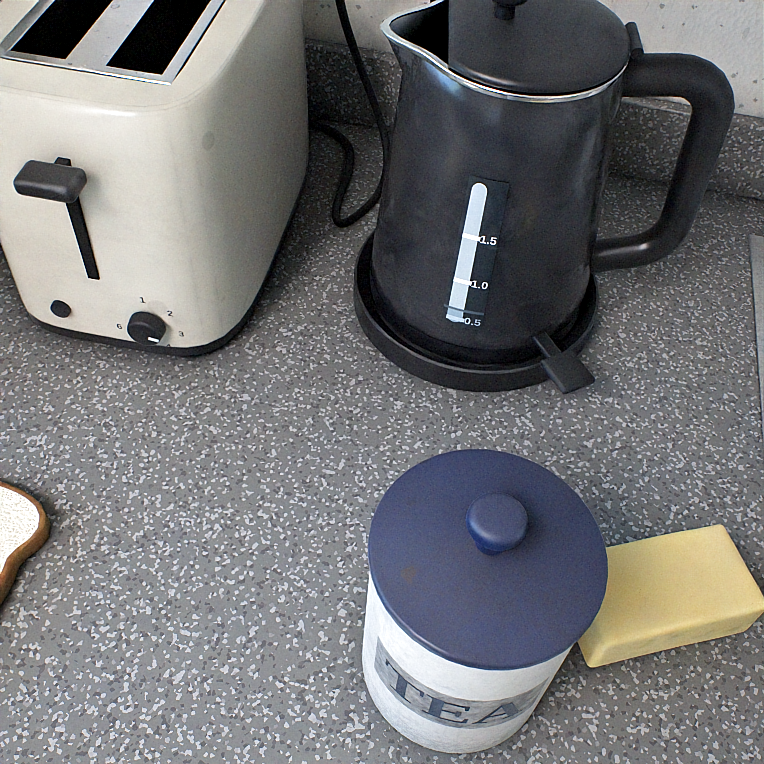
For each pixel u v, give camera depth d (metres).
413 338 0.581
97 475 0.526
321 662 0.461
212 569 0.491
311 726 0.440
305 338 0.607
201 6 0.596
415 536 0.362
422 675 0.366
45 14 0.503
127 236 0.501
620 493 0.541
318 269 0.651
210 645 0.463
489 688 0.357
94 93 0.454
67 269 0.531
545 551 0.360
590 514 0.377
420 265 0.537
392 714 0.427
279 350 0.598
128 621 0.469
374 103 0.709
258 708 0.444
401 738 0.439
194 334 0.566
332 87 0.745
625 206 0.722
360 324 0.614
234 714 0.441
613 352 0.616
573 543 0.366
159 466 0.533
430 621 0.340
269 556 0.499
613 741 0.444
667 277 0.669
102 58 0.473
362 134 0.763
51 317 0.572
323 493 0.528
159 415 0.557
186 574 0.488
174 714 0.440
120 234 0.500
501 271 0.519
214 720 0.439
